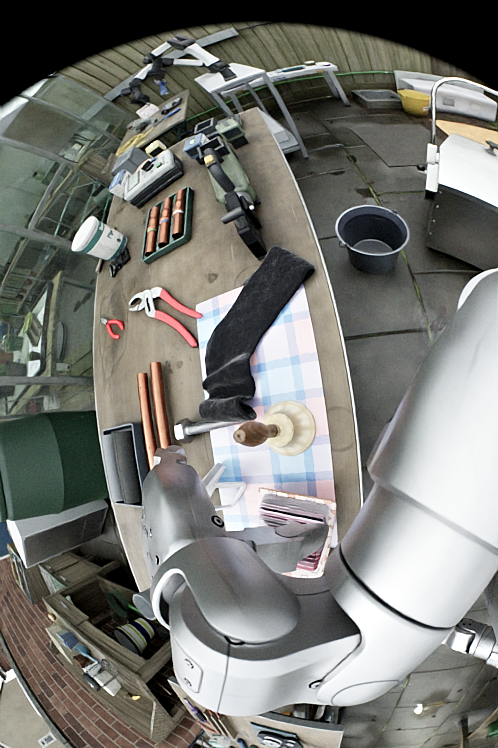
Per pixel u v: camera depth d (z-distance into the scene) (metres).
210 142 0.229
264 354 0.362
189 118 0.693
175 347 0.425
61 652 1.151
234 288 0.362
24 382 0.534
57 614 1.109
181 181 0.357
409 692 1.103
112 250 0.428
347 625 0.069
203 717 0.568
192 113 0.632
